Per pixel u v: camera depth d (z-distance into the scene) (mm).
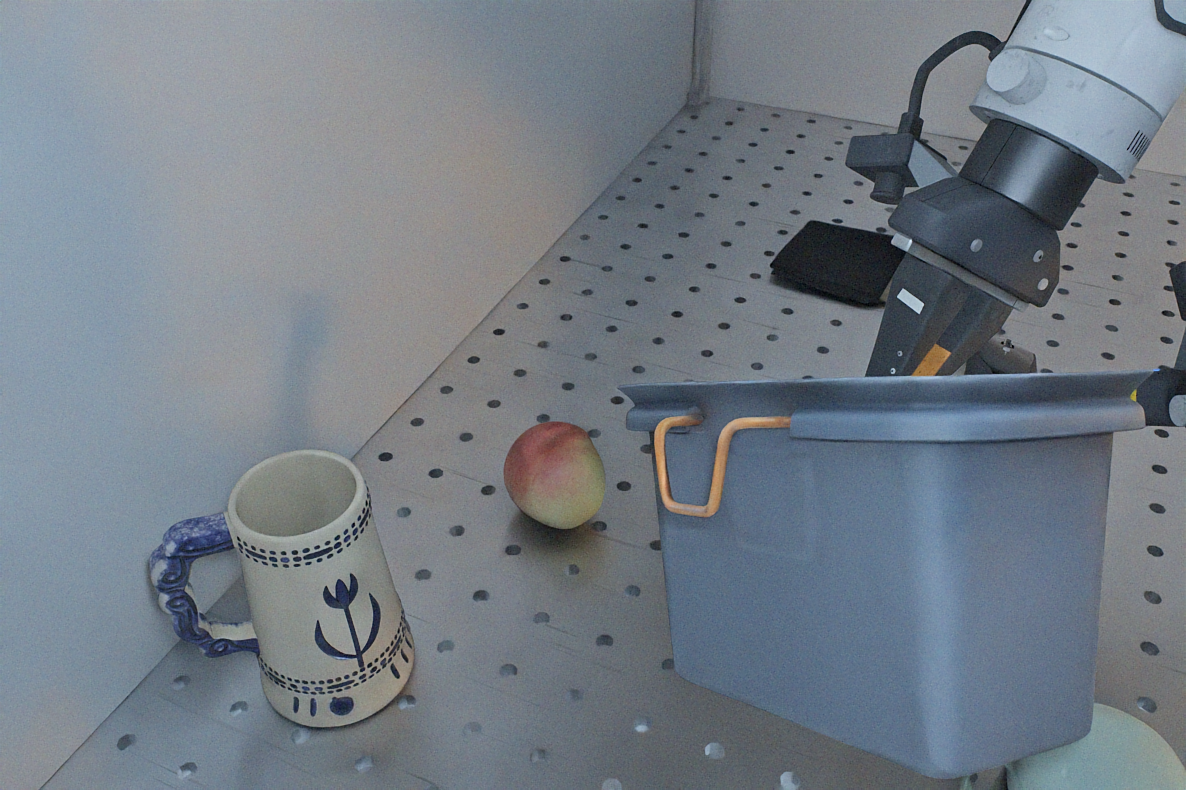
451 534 845
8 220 539
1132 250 1165
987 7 1283
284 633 649
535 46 1021
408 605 779
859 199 1261
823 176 1309
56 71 543
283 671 672
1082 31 432
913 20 1328
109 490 653
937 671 354
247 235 710
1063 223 465
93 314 606
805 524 401
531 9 995
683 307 1084
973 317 491
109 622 683
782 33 1408
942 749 357
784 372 997
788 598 418
